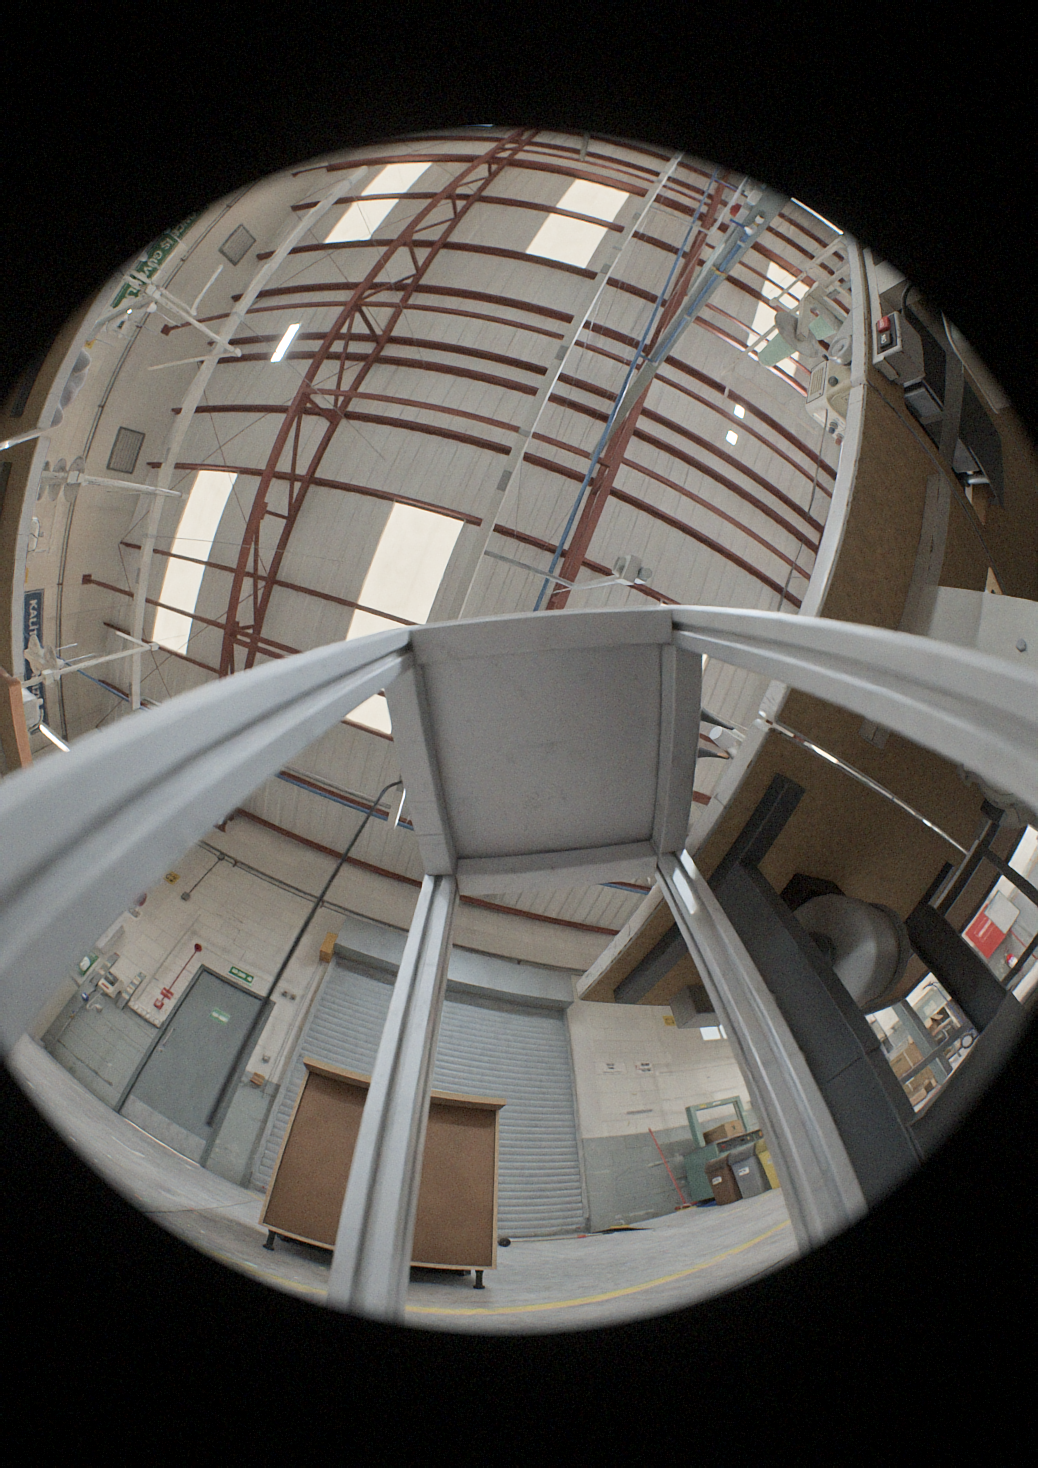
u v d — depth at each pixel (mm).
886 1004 774
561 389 3801
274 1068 2210
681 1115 2744
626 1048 3724
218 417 3561
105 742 58
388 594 4511
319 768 4970
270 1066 2208
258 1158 1264
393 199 1722
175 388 2994
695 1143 2140
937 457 225
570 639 357
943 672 76
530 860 471
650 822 471
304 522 4181
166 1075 1494
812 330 365
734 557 4349
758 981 241
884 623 336
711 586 4550
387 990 3649
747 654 225
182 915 3131
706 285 653
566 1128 2504
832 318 284
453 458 4080
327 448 3915
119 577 4046
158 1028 1841
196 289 1705
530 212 2055
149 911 2870
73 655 3539
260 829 5095
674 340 1114
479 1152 825
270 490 4001
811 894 434
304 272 2514
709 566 4489
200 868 3867
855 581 322
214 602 4330
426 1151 787
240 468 3743
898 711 103
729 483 4089
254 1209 545
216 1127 1345
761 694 4934
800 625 165
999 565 261
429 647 360
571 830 474
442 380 3744
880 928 299
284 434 2904
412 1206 113
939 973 398
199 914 3273
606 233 2229
